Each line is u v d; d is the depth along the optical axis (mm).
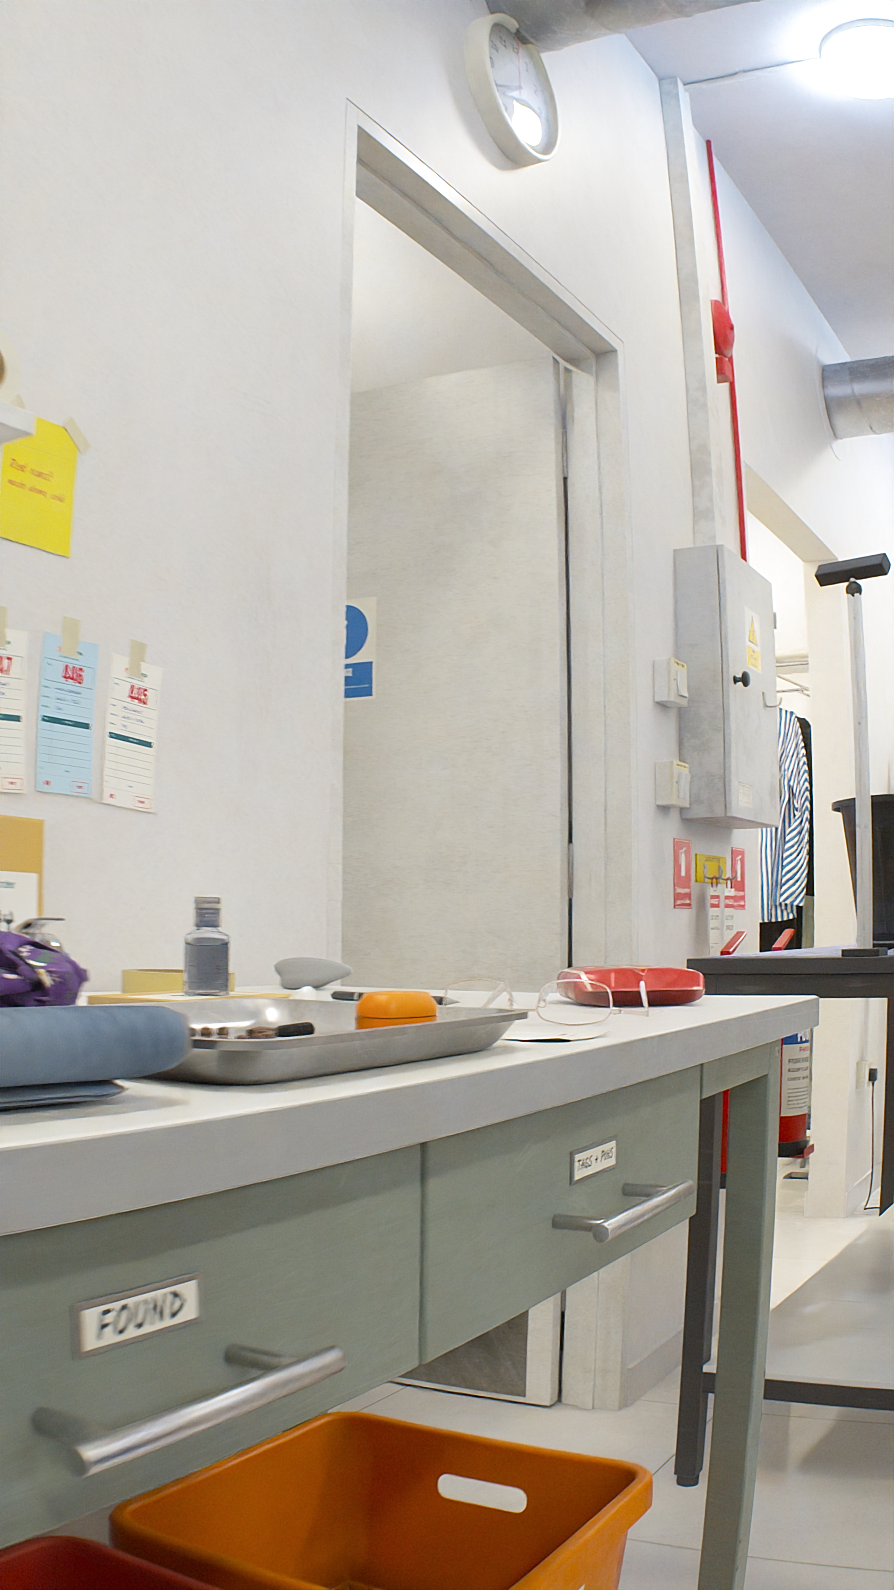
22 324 1221
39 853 1082
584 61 2582
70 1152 410
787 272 3949
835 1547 1634
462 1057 701
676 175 2977
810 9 2658
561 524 2572
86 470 1296
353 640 2736
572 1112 801
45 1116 449
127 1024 475
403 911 2614
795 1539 1681
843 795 4060
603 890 2457
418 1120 592
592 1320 2360
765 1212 1162
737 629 2729
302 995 884
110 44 1326
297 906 1562
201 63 1468
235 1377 512
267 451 1559
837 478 4243
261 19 1578
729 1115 1190
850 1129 3965
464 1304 677
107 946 1288
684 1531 1751
